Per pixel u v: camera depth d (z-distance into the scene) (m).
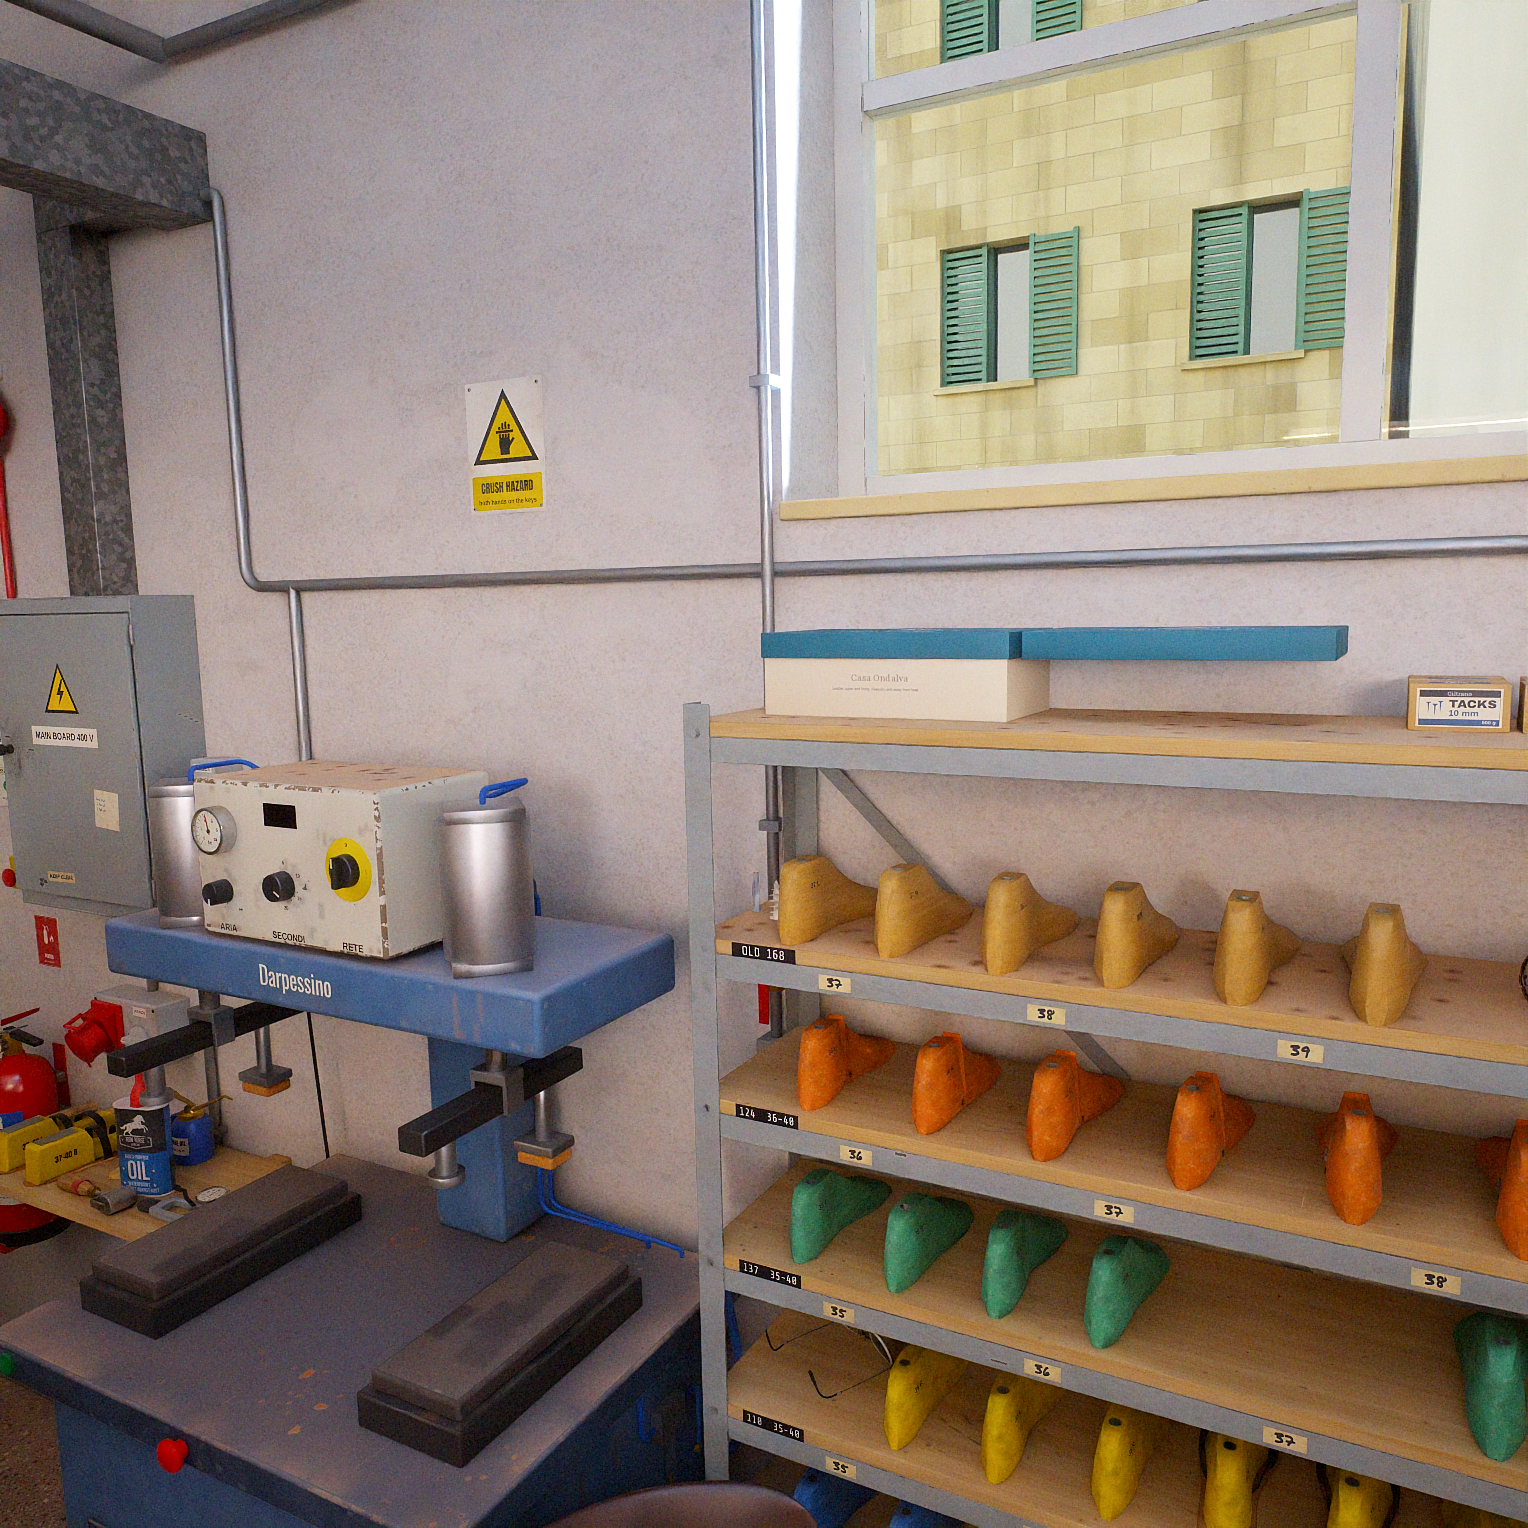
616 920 1.899
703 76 1.648
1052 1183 1.293
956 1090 1.407
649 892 1.862
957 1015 1.644
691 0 1.643
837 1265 1.479
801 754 1.371
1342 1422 1.183
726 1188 1.864
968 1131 1.381
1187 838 1.471
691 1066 1.866
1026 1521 1.358
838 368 1.795
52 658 2.273
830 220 1.759
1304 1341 1.311
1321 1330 1.330
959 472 1.729
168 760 2.245
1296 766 1.127
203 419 2.203
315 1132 2.303
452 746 2.016
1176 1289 1.414
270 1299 1.735
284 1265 1.825
